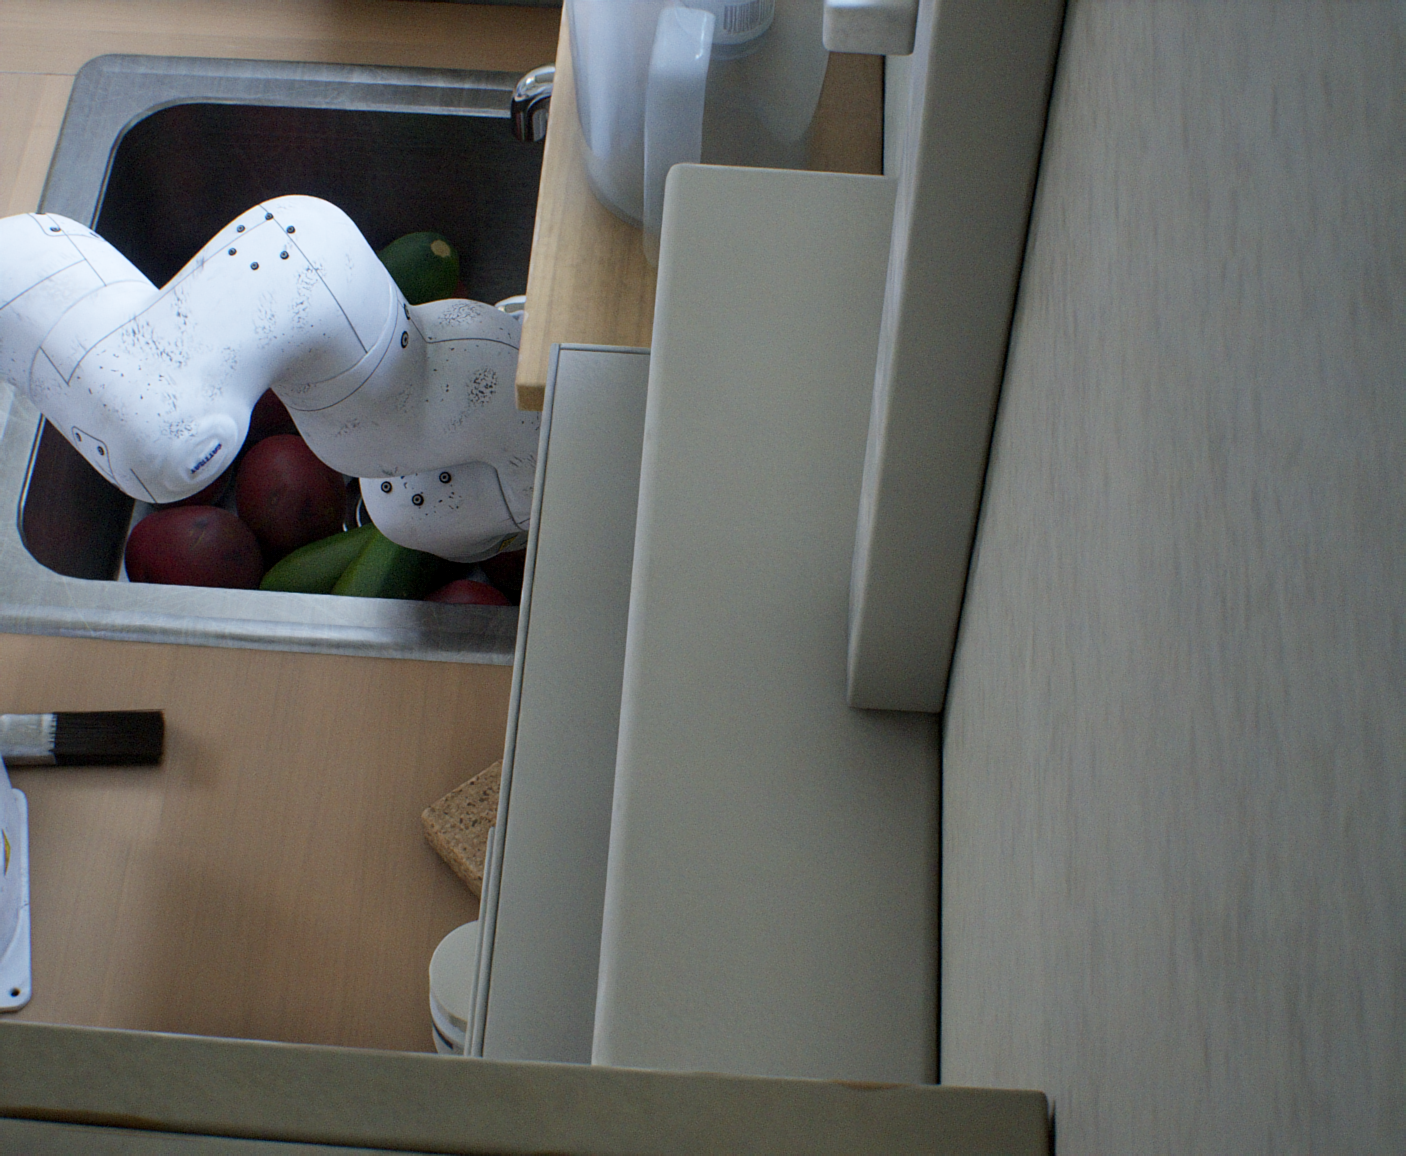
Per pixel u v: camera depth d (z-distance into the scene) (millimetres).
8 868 1358
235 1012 1362
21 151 1717
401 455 1373
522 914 747
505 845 760
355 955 1384
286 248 1251
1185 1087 332
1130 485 412
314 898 1403
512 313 1466
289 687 1480
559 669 796
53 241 1282
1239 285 330
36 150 1718
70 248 1280
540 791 771
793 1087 450
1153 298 399
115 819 1427
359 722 1468
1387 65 257
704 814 704
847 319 806
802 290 812
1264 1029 288
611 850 699
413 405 1352
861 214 832
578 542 823
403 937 1391
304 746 1458
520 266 1844
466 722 1470
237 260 1249
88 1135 441
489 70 1771
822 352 798
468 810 1406
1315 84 290
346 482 1781
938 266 587
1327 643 270
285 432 1772
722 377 791
